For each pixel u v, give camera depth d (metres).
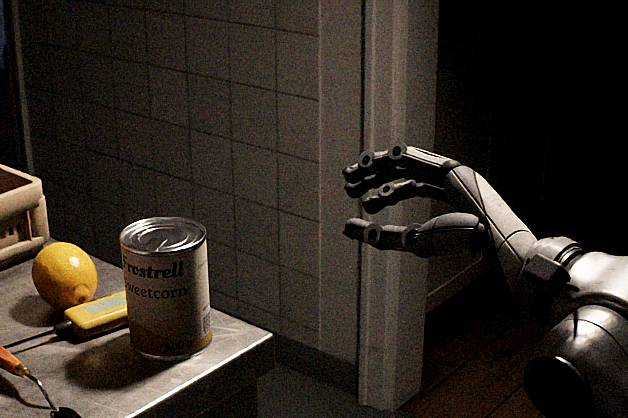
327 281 2.289
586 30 2.933
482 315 2.730
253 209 2.369
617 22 3.137
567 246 0.664
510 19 2.500
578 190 3.207
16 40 2.805
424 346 2.575
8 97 4.962
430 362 2.497
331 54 2.066
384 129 2.016
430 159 0.743
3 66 5.508
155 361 0.833
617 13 3.120
